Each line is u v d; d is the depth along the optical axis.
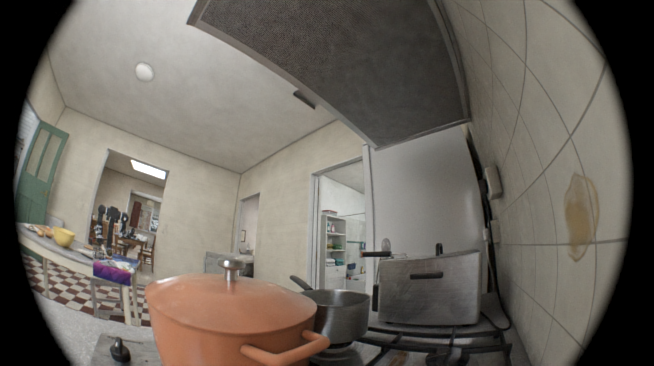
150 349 0.129
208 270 2.235
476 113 0.451
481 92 0.314
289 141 2.870
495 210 0.485
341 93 0.549
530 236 0.183
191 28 0.967
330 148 2.290
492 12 0.092
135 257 3.644
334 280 3.115
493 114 0.288
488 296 0.422
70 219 0.978
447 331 0.293
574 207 0.061
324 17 0.309
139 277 2.234
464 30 0.212
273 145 2.979
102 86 1.047
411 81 0.469
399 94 0.528
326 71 0.468
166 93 1.625
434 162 0.812
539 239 0.146
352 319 0.281
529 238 0.187
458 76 0.406
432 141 0.842
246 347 0.106
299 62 0.437
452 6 0.186
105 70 0.875
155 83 1.422
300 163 2.621
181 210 2.899
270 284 0.245
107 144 1.776
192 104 1.913
